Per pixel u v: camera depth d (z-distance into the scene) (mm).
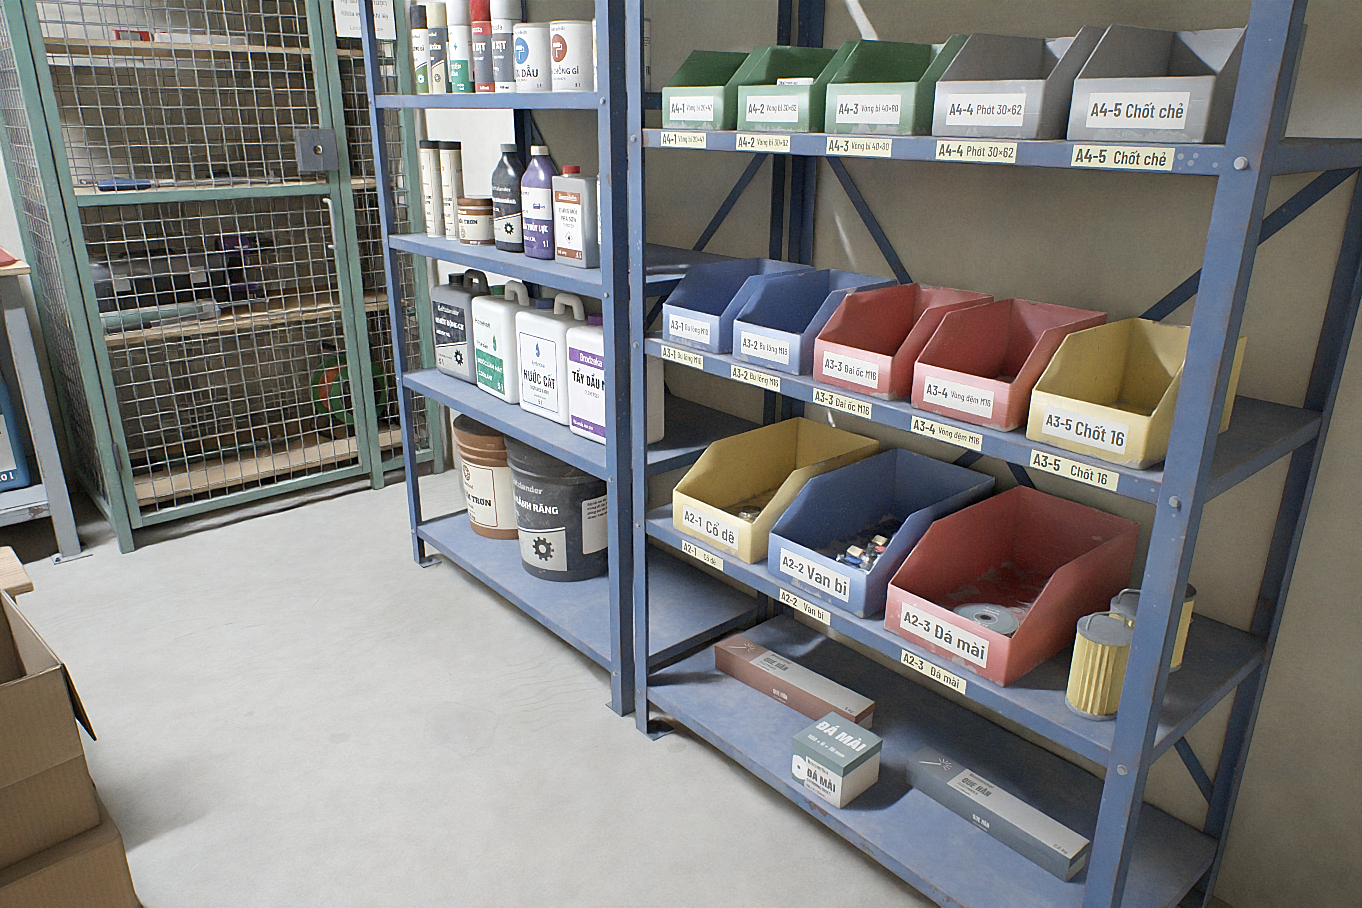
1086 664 1234
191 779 1880
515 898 1600
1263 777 1506
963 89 1159
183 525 3019
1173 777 1621
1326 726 1418
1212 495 1091
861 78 1353
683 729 2038
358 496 3250
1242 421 1277
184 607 2525
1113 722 1242
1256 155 923
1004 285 1661
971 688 1334
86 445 2997
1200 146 962
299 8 3347
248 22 3254
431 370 2621
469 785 1866
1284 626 1433
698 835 1741
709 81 1632
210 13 3174
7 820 1156
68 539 2782
